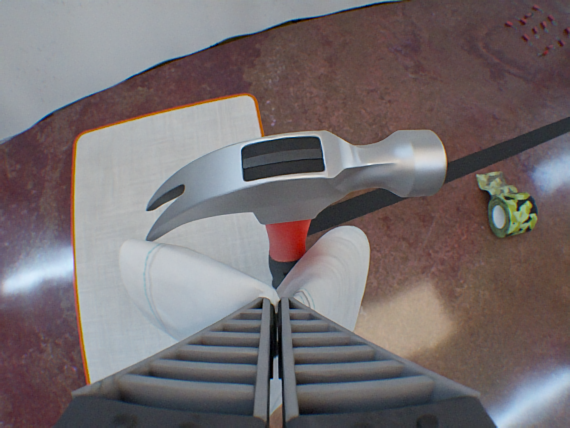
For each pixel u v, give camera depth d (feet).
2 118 1.562
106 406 0.192
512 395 1.261
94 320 1.387
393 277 1.454
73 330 1.381
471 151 1.639
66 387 1.293
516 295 1.408
